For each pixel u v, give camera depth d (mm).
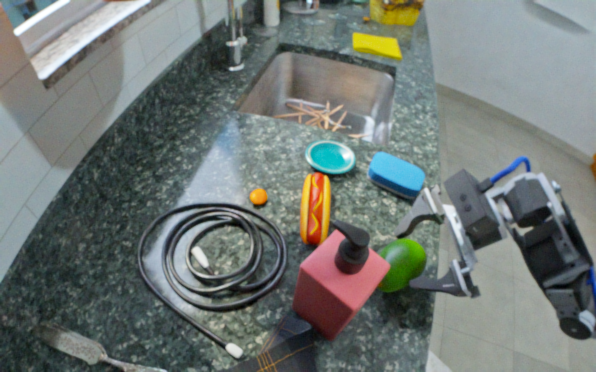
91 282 488
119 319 463
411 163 571
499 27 1411
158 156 589
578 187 1770
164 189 554
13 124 310
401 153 582
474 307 1416
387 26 861
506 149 1879
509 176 1767
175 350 444
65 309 472
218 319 459
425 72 726
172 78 584
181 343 447
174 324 458
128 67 465
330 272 337
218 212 517
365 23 862
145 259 500
